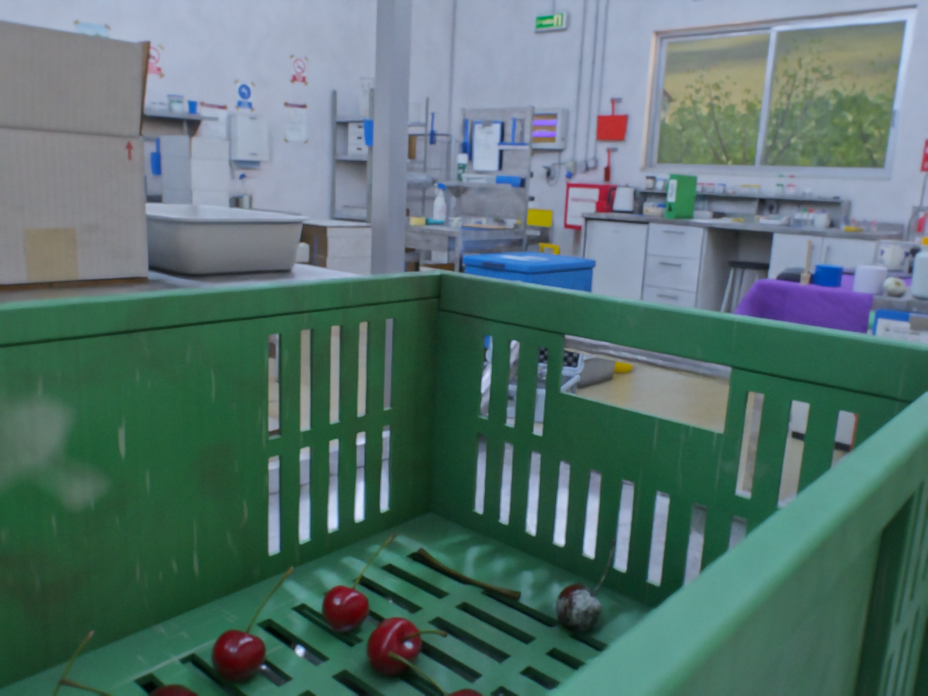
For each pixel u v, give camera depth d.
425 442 0.490
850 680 0.206
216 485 0.378
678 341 0.375
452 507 0.491
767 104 5.731
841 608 0.182
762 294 1.910
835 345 0.328
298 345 0.401
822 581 0.134
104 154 0.790
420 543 0.461
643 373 4.694
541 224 7.103
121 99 0.786
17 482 0.307
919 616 0.288
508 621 0.383
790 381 0.342
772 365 0.346
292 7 6.197
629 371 4.700
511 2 7.055
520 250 5.085
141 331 0.336
